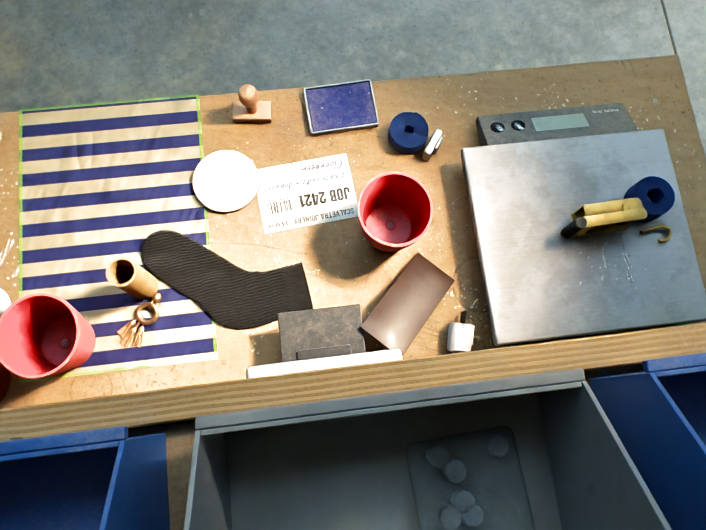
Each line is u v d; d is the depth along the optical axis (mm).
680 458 264
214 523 275
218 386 325
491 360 335
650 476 291
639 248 886
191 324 877
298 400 325
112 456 323
